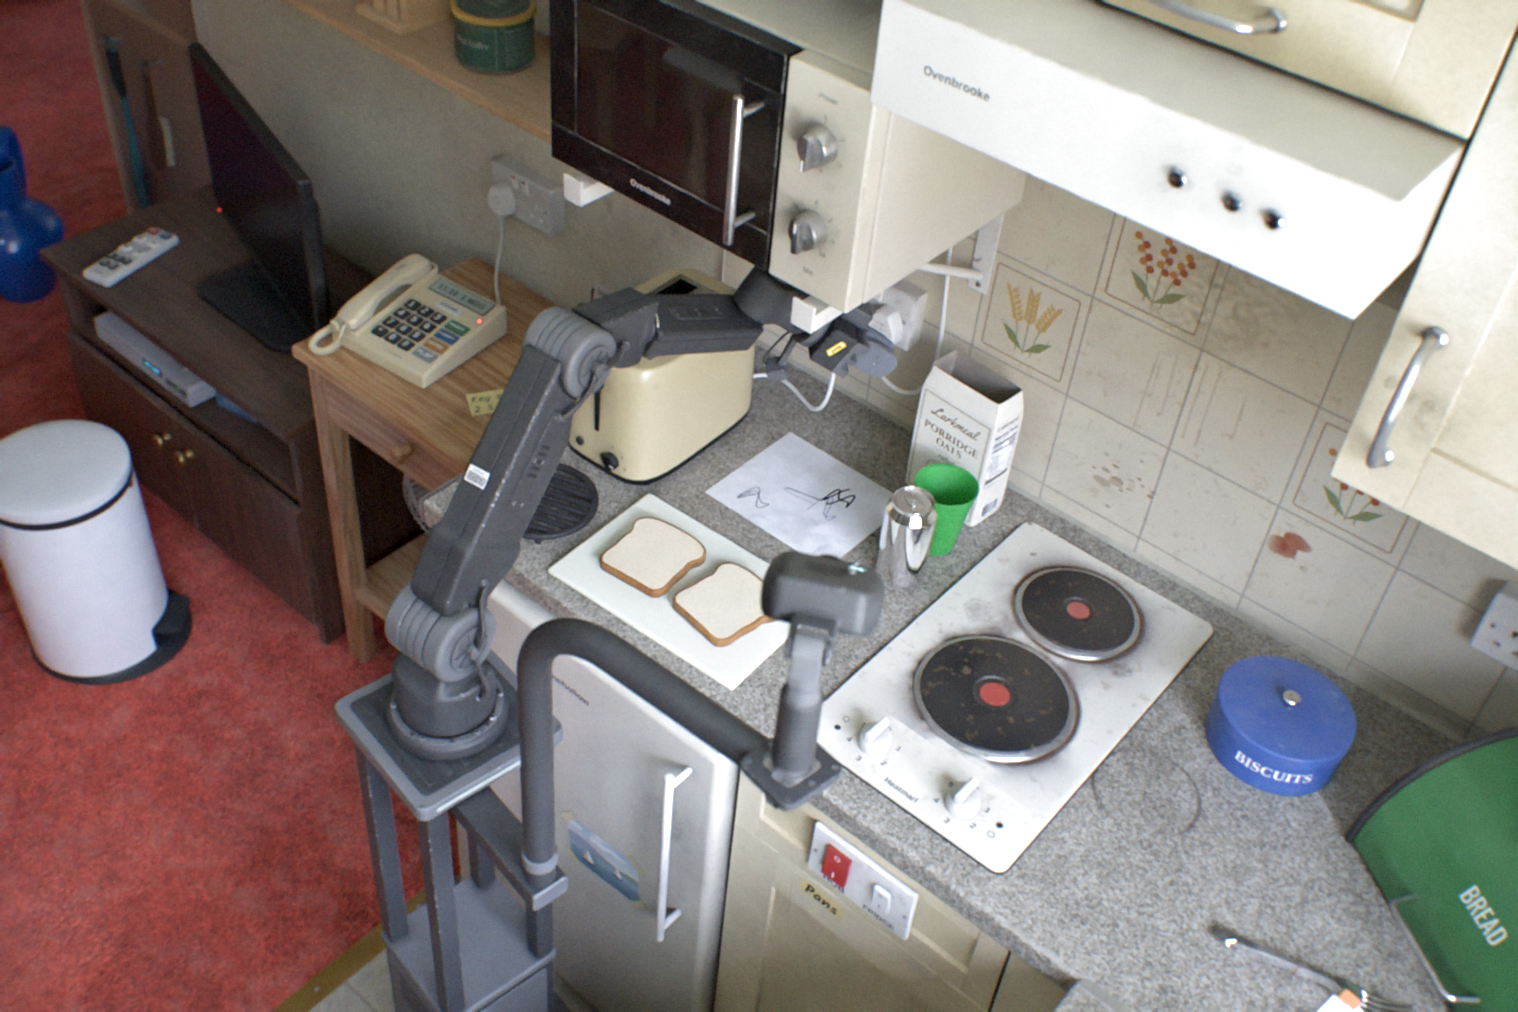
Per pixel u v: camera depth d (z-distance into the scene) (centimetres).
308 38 274.9
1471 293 121.8
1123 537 200.1
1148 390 186.2
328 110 281.7
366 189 285.9
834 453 211.8
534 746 139.0
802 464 209.3
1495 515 129.4
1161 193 121.9
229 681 286.0
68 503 257.2
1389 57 117.4
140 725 276.6
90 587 268.8
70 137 433.3
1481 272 120.4
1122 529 199.6
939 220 166.9
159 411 290.4
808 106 150.2
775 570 109.2
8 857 253.6
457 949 179.8
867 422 217.7
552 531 193.0
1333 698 174.1
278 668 289.3
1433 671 177.9
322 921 249.0
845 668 181.1
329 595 287.9
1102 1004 149.7
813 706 109.0
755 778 114.0
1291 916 159.2
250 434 282.2
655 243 236.9
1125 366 186.8
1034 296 191.1
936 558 197.0
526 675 132.7
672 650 180.3
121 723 276.6
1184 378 181.8
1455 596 171.2
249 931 246.6
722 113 159.7
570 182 179.1
